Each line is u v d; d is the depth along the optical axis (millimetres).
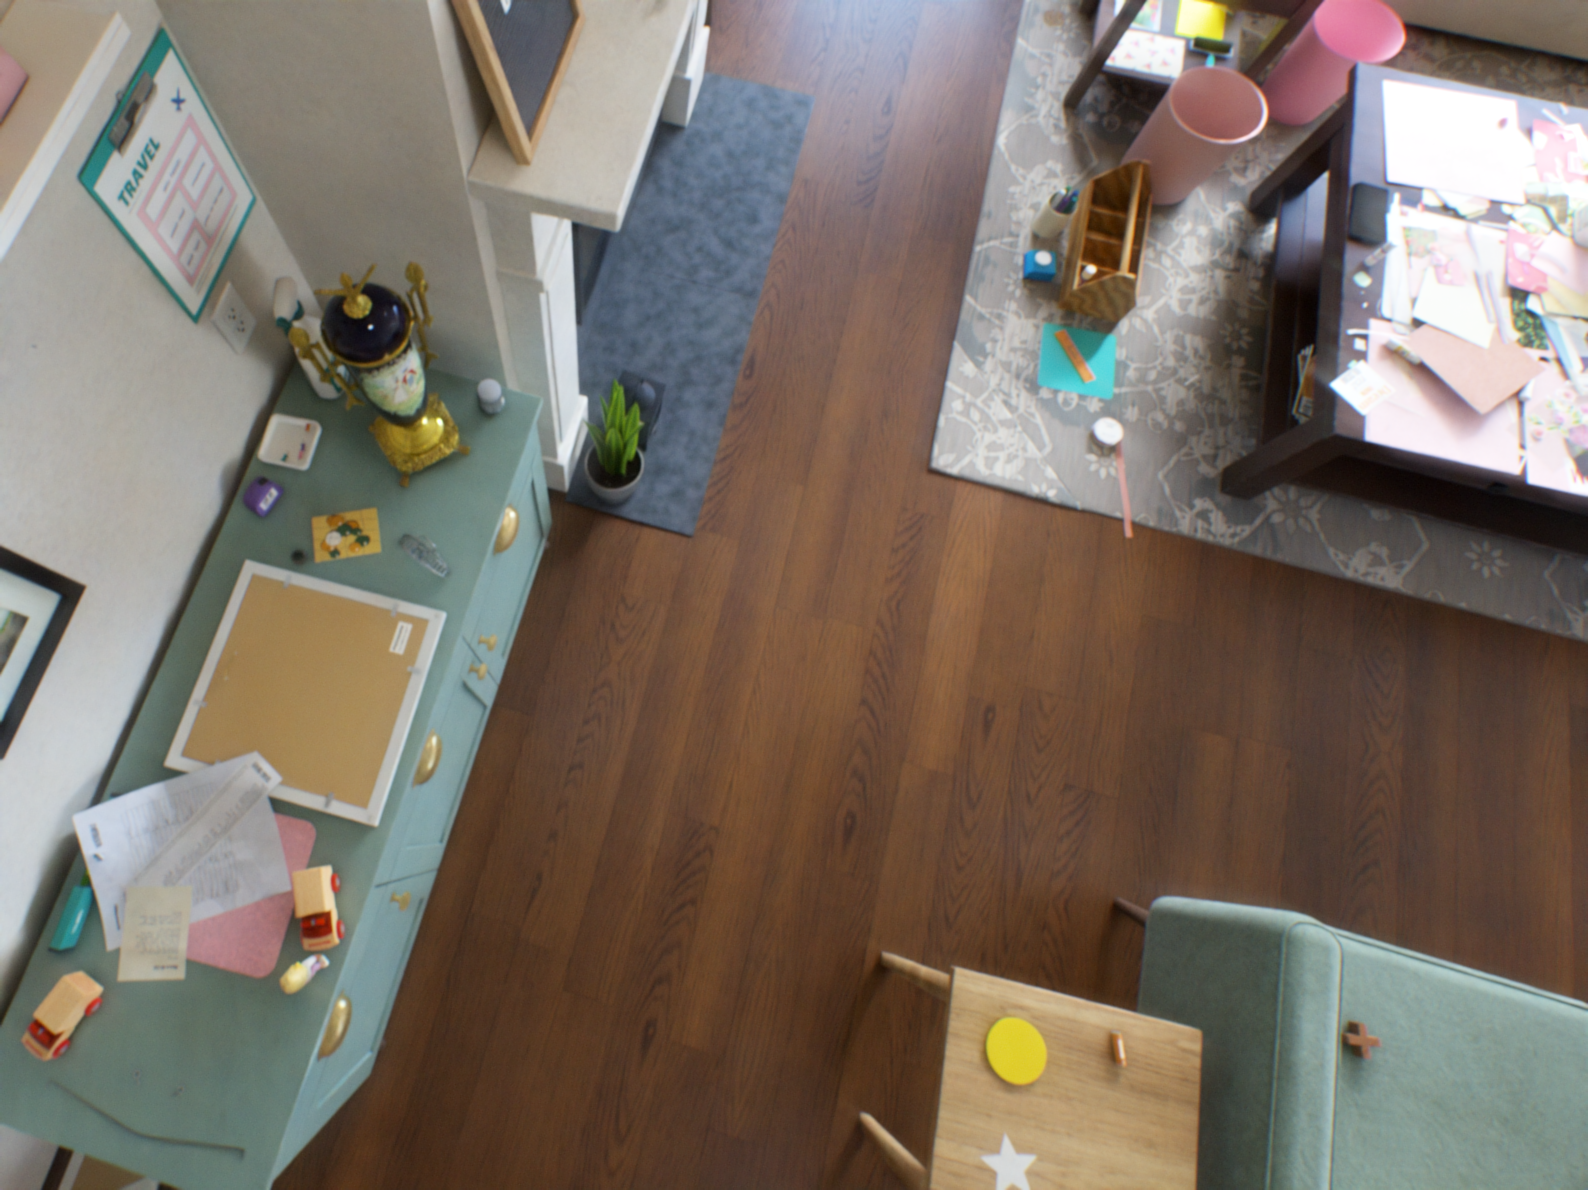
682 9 1311
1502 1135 1564
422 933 2094
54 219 1024
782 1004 2041
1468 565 2314
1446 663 2249
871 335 2541
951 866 2123
